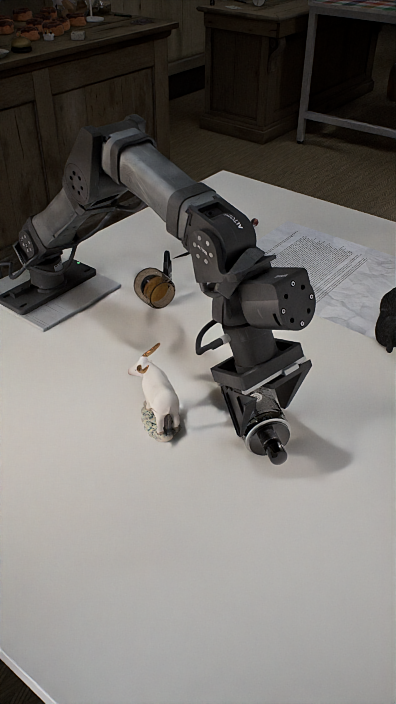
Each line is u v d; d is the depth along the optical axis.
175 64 5.036
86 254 1.309
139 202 3.392
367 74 5.305
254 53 4.104
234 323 0.756
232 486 0.819
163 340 1.072
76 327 1.101
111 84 2.965
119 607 0.684
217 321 0.775
